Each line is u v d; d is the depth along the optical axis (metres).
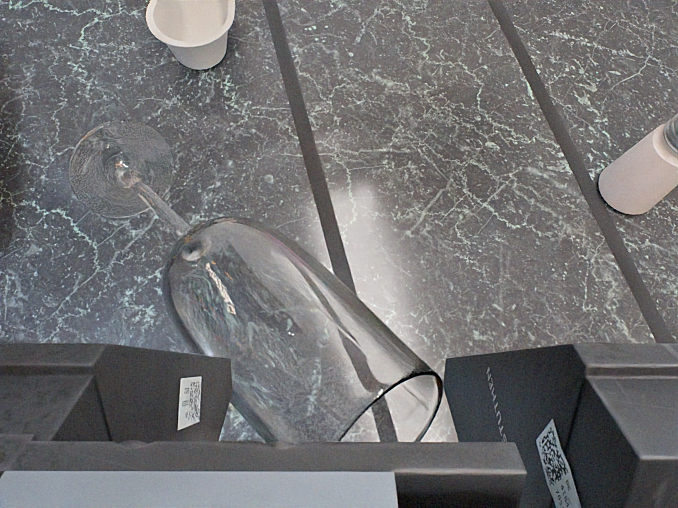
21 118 0.510
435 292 0.461
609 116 0.540
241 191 0.490
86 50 0.544
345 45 0.561
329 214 0.485
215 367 0.140
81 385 0.069
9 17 0.556
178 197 0.485
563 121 0.535
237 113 0.523
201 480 0.051
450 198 0.497
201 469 0.053
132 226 0.473
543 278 0.470
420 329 0.448
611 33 0.582
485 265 0.472
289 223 0.480
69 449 0.055
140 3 0.571
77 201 0.480
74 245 0.464
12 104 0.516
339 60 0.553
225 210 0.482
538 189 0.504
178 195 0.486
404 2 0.587
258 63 0.547
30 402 0.067
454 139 0.522
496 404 0.108
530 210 0.495
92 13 0.563
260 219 0.480
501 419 0.106
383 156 0.511
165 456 0.054
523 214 0.493
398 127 0.524
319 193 0.493
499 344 0.446
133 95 0.526
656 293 0.469
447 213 0.490
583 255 0.480
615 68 0.564
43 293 0.446
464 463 0.053
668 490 0.060
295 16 0.573
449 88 0.545
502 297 0.462
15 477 0.052
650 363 0.070
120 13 0.565
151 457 0.054
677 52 0.576
